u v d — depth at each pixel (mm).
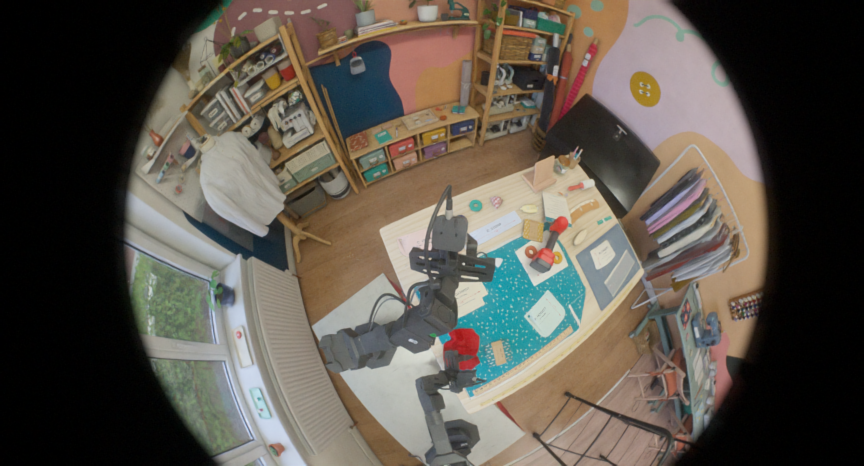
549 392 1349
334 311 846
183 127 393
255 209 960
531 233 926
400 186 2126
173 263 422
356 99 1494
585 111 1327
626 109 1207
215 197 621
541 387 1378
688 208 757
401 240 926
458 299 830
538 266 805
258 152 975
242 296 831
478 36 1281
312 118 1239
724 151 404
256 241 1237
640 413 1028
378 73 1365
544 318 792
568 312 798
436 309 282
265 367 764
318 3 565
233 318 763
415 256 377
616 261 883
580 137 1361
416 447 595
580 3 798
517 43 1209
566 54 1307
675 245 926
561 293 833
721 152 436
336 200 2069
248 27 392
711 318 580
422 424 653
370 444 1126
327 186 1825
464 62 1468
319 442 658
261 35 432
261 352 805
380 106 1689
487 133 2338
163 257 345
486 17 1138
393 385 729
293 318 1271
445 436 374
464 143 2291
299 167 1430
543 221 968
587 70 1346
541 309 808
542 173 992
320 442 665
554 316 793
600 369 1381
